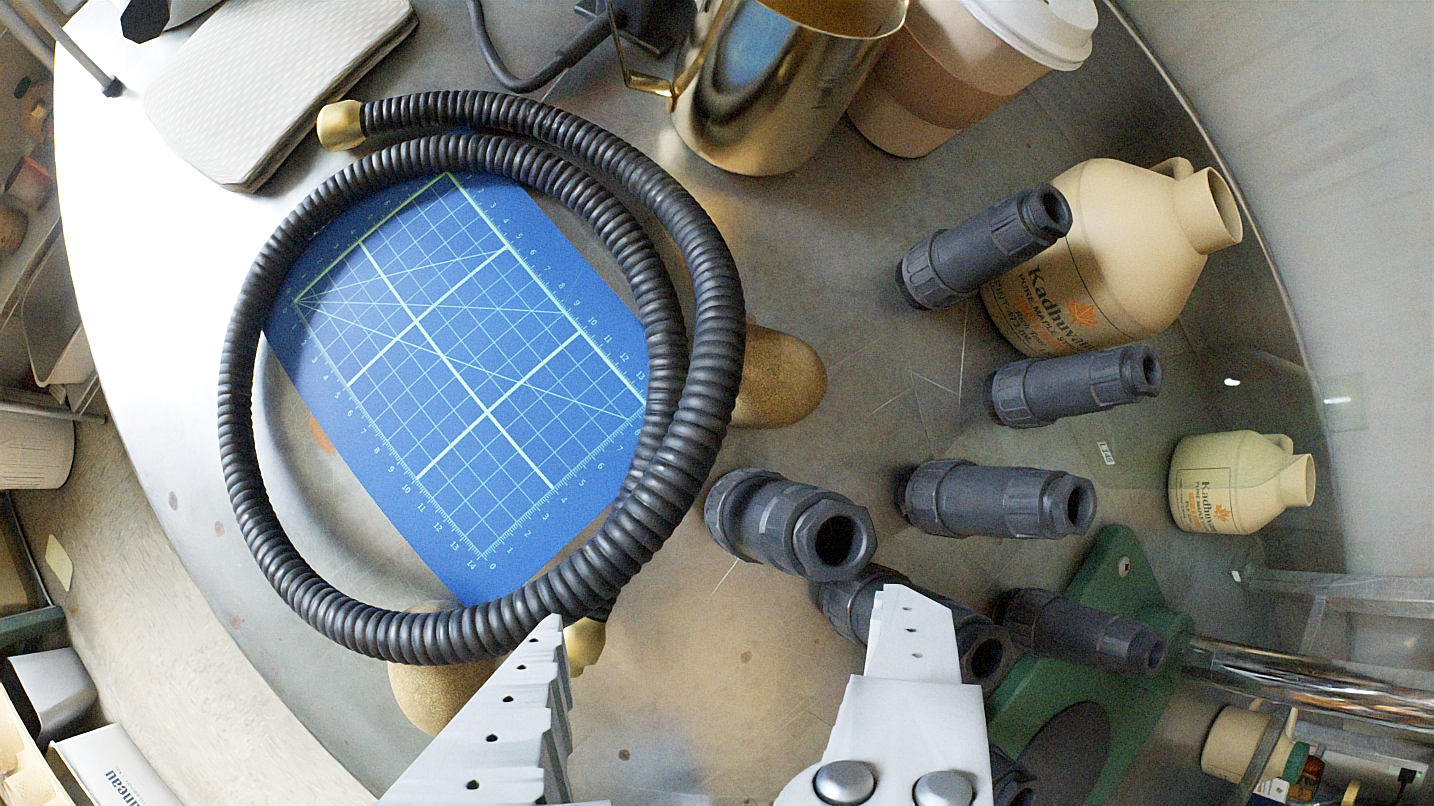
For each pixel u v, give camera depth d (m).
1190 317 0.312
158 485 0.142
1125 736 0.247
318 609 0.123
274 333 0.167
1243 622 0.330
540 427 0.195
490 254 0.196
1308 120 0.158
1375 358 0.187
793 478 0.222
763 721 0.206
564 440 0.197
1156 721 0.258
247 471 0.142
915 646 0.082
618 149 0.197
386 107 0.172
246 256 0.167
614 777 0.186
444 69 0.200
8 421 0.386
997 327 0.257
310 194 0.162
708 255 0.175
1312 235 0.198
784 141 0.194
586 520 0.195
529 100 0.193
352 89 0.186
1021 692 0.225
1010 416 0.231
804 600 0.217
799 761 0.207
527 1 0.215
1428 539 0.168
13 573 0.414
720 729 0.200
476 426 0.188
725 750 0.200
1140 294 0.179
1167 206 0.161
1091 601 0.244
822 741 0.211
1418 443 0.166
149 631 0.658
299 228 0.161
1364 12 0.081
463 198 0.195
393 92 0.192
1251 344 0.273
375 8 0.179
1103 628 0.173
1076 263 0.193
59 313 0.533
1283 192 0.202
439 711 0.132
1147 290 0.177
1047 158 0.298
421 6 0.199
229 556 0.152
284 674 0.152
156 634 0.665
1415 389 0.159
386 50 0.189
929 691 0.055
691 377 0.154
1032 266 0.217
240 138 0.156
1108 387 0.175
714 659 0.204
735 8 0.137
